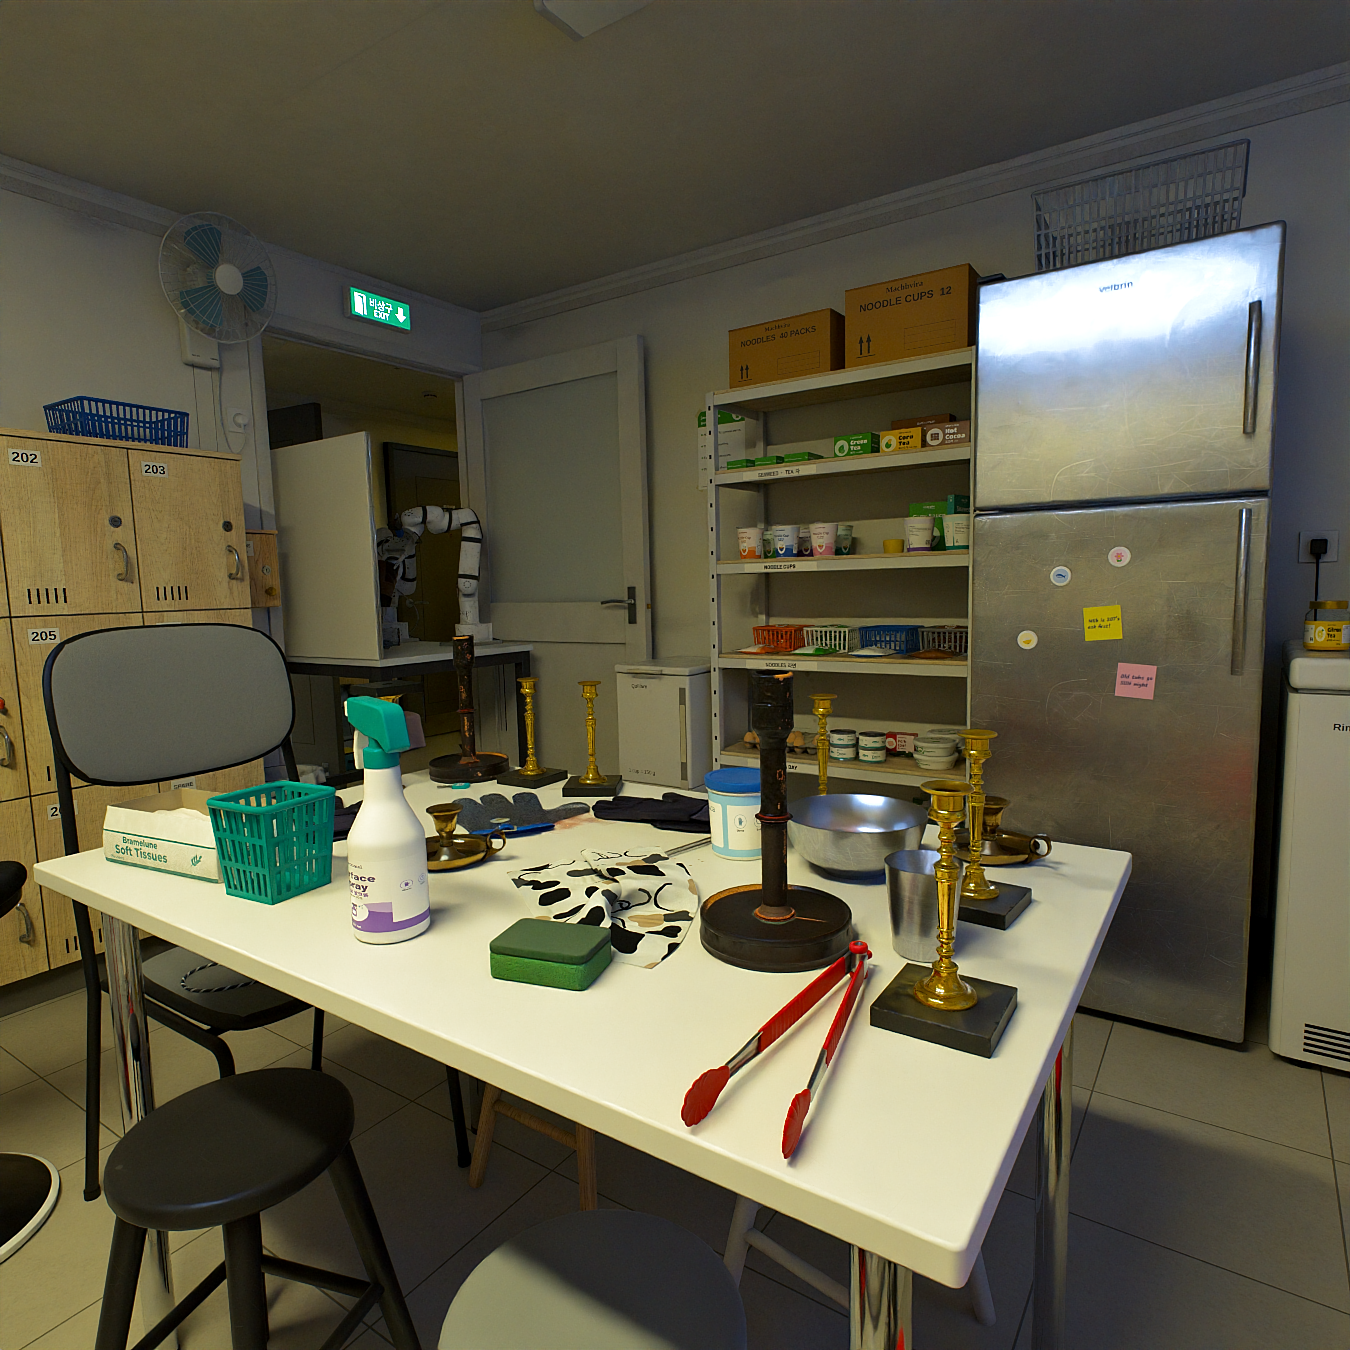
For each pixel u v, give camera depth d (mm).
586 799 1375
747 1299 1286
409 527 3507
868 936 819
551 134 2378
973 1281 1223
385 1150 1651
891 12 1903
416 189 2683
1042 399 1956
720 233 3081
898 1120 540
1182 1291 1281
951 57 2073
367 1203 1086
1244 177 2013
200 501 2533
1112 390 1875
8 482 2141
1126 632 1909
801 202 2846
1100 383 1886
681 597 3438
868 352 2555
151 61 2009
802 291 3010
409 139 2385
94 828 2335
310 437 4441
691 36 1968
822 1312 1260
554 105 2236
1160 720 1890
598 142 2428
